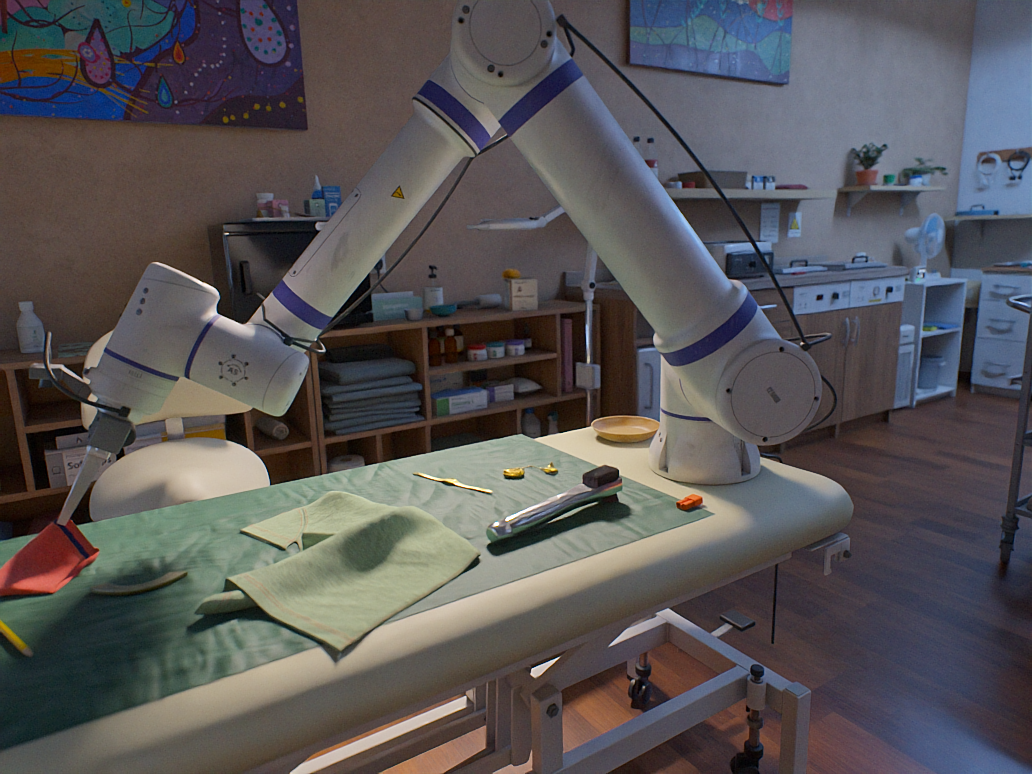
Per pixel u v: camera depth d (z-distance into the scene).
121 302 2.248
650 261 0.976
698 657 1.521
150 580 0.922
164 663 0.739
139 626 0.812
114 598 0.878
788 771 1.351
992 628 1.920
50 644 0.780
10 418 2.139
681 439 1.229
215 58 2.246
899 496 2.864
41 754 0.617
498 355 2.717
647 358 2.854
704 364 1.013
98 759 0.622
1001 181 4.590
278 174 2.440
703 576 0.995
